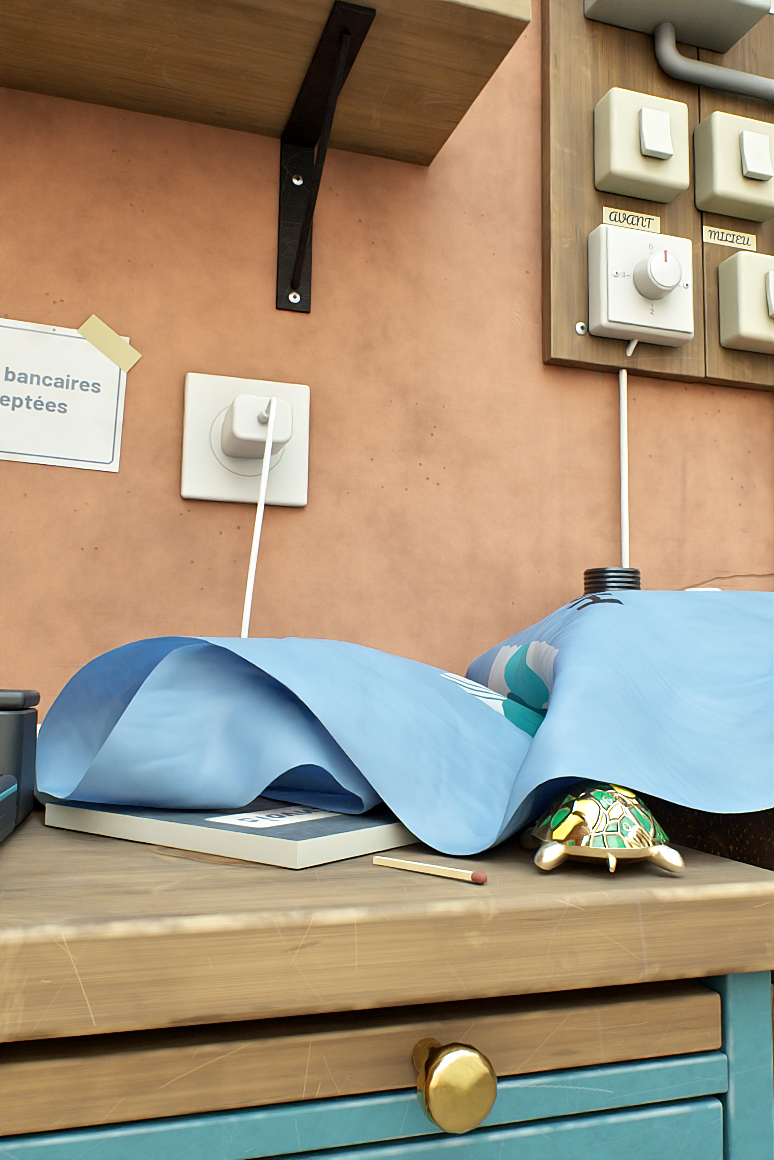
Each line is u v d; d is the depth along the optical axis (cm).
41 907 25.8
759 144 73.9
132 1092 25.2
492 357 70.8
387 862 32.2
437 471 68.5
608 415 73.4
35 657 59.0
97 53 58.2
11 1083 24.3
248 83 61.0
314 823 35.2
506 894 28.3
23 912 25.3
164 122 64.8
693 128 76.5
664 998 30.4
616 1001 29.9
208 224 65.1
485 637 68.4
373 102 62.8
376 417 67.5
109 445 61.5
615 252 70.0
